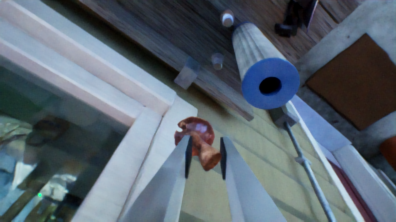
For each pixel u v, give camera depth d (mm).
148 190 76
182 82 404
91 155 545
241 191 77
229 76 465
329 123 1559
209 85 406
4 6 261
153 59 471
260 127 598
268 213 65
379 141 1622
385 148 1587
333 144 1684
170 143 290
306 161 537
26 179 606
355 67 1268
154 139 293
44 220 2107
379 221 1216
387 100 1388
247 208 67
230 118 501
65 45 286
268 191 395
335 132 1605
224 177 120
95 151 426
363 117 1489
